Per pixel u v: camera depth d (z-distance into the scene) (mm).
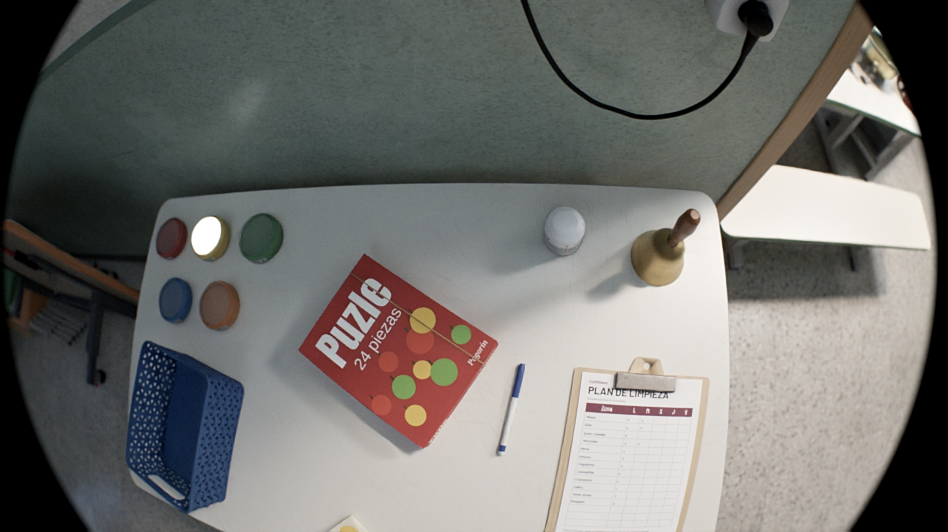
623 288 647
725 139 604
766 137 571
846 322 1168
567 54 488
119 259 1635
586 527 533
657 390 581
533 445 591
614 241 672
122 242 1383
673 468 543
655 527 515
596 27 435
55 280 696
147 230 1218
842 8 269
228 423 618
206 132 668
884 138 1120
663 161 702
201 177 843
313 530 575
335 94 588
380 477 598
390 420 587
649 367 604
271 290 719
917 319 1069
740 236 963
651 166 724
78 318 1617
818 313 1206
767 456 1085
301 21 439
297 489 602
